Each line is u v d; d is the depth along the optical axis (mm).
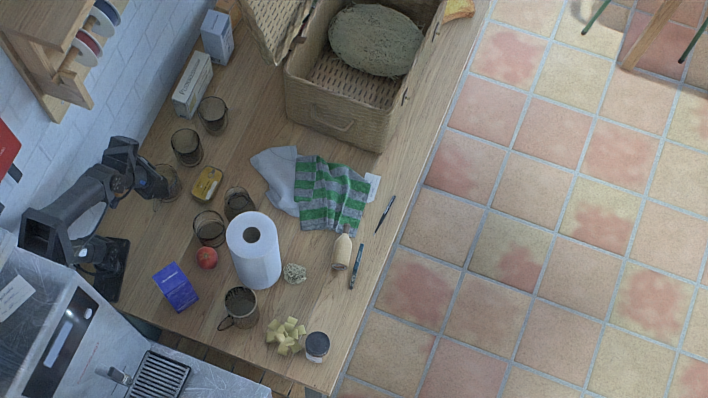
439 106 1887
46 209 1384
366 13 1844
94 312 1269
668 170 2771
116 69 1595
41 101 1342
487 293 2647
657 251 2682
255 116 1886
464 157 2798
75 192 1443
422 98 1894
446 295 2648
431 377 2566
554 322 2614
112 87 1609
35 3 1120
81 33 1236
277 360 1709
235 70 1925
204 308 1746
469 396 2546
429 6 1839
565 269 2668
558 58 2911
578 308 2627
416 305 2639
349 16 1887
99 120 1610
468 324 2617
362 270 1767
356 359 2588
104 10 1258
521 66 2904
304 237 1793
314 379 1696
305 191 1789
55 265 1142
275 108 1892
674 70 2889
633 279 2655
